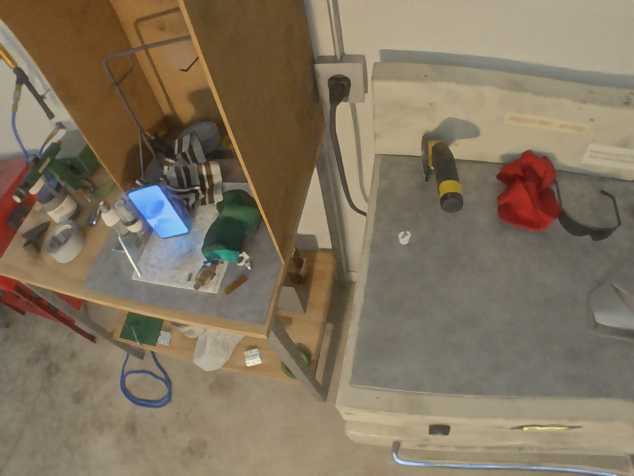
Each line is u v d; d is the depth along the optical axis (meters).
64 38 0.585
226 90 0.406
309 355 1.221
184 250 0.735
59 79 0.599
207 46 0.348
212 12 0.343
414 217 0.693
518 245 0.618
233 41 0.402
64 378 1.553
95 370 1.565
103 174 0.984
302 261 1.368
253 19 0.445
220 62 0.382
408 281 0.616
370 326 0.581
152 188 0.647
